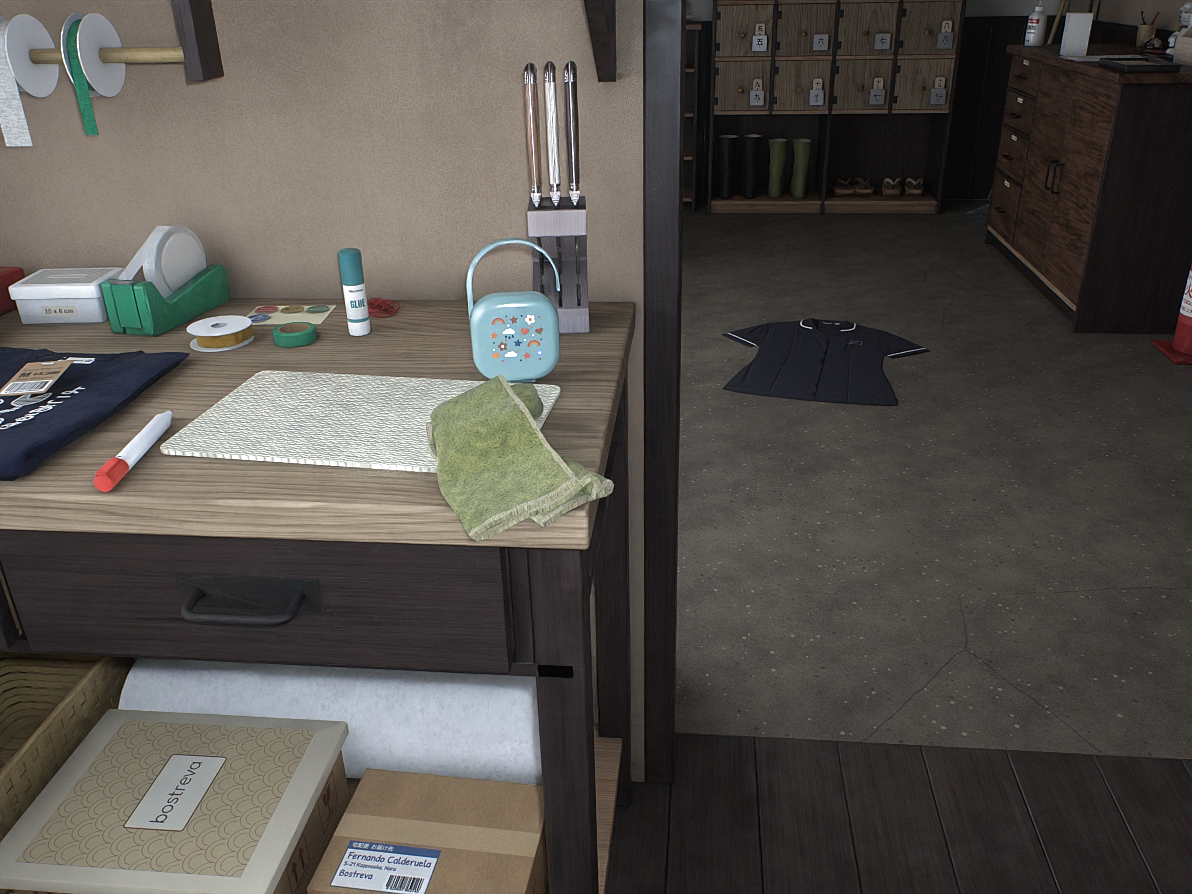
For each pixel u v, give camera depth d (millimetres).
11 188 1243
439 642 834
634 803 1537
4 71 1034
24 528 809
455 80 1134
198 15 1016
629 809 1526
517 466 782
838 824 1492
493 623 820
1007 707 1718
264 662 886
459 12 1102
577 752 897
